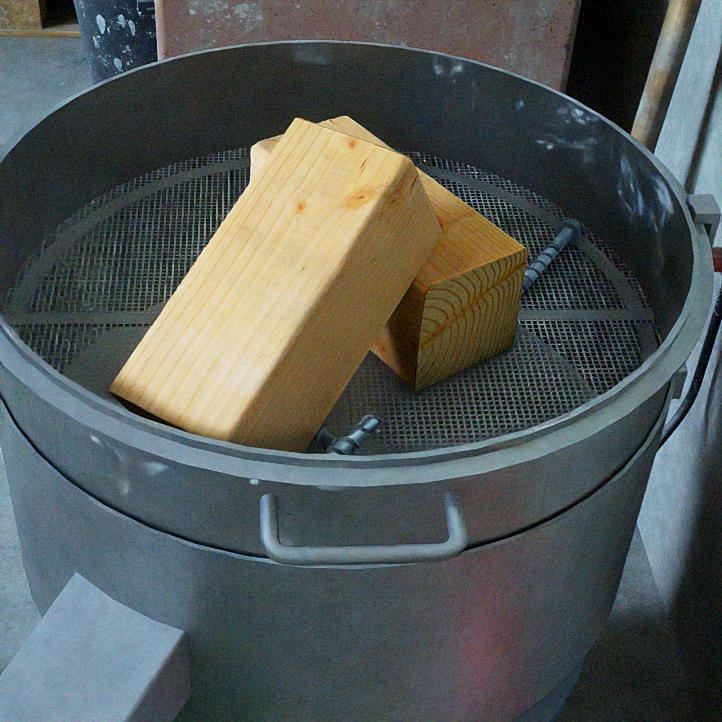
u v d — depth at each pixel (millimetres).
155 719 791
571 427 704
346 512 696
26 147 906
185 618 775
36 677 779
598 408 715
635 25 1673
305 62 1038
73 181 977
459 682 820
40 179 936
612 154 956
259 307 718
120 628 790
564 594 824
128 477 721
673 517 1534
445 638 781
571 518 765
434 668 799
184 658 795
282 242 733
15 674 781
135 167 1029
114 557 771
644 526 1648
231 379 702
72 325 888
